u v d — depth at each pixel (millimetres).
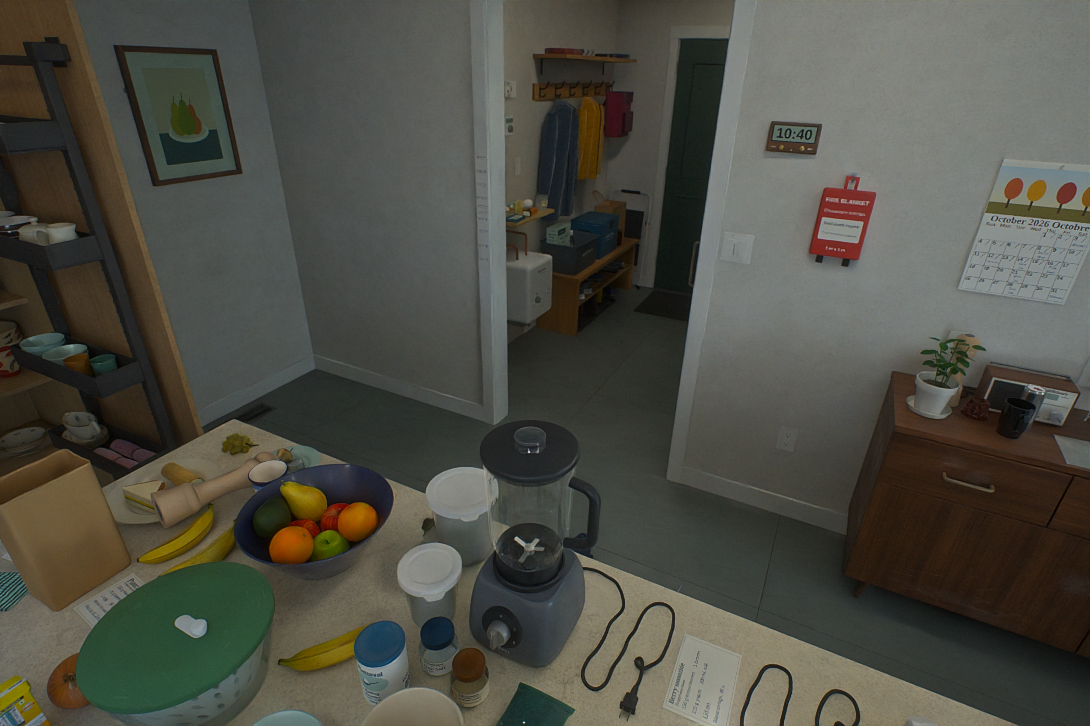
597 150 4513
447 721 849
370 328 3456
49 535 998
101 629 850
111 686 773
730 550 2468
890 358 2201
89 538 1058
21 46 1472
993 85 1759
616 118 4666
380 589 1104
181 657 808
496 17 2440
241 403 3387
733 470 2709
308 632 1017
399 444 3097
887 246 2057
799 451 2520
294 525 1144
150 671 788
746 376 2494
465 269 2955
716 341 2493
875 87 1892
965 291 2004
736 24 1983
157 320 1711
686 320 4736
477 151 2634
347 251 3287
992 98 1772
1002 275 1932
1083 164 1736
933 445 1833
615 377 3835
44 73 1396
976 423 1882
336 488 1245
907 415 1916
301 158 3164
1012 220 1863
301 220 3357
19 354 1806
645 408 3492
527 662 952
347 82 2828
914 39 1800
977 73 1765
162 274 2833
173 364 1772
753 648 1011
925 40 1789
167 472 1342
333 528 1157
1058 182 1776
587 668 969
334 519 1160
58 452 1057
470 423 3296
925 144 1892
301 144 3124
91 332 1920
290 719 830
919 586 2045
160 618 862
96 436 1993
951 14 1738
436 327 3208
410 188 2910
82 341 1854
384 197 3009
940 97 1827
